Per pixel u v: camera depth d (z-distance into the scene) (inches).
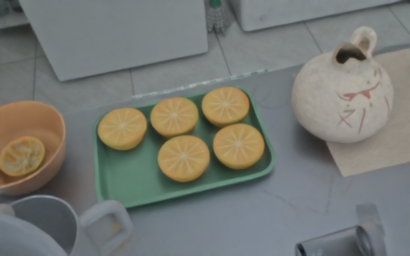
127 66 76.10
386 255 20.72
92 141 26.28
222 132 24.18
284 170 24.20
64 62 72.22
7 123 25.39
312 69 23.11
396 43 78.81
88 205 23.55
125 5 66.31
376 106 21.81
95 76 78.07
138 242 22.05
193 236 22.07
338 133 22.36
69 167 25.19
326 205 22.71
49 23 65.73
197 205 23.16
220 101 25.63
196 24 72.32
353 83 21.63
